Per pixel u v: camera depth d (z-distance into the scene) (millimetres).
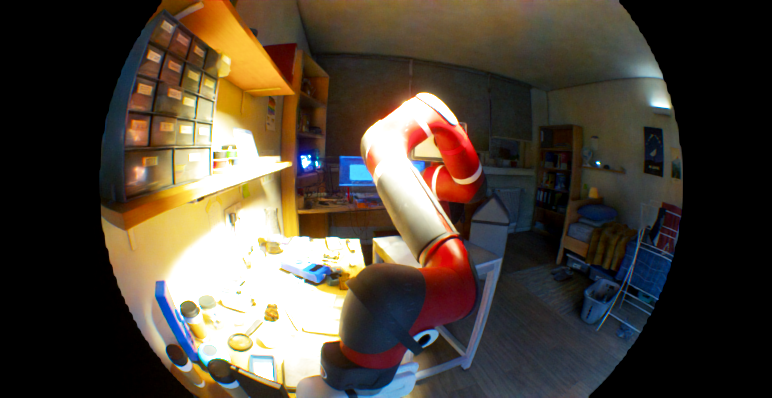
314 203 2184
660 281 605
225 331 426
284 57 1016
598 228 1828
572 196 2882
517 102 3389
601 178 2482
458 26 1970
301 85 1773
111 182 125
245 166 643
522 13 1450
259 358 372
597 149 2537
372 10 1769
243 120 970
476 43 2303
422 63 3026
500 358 1104
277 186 1689
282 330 505
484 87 3252
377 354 219
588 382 497
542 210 3716
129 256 211
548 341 1131
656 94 1095
